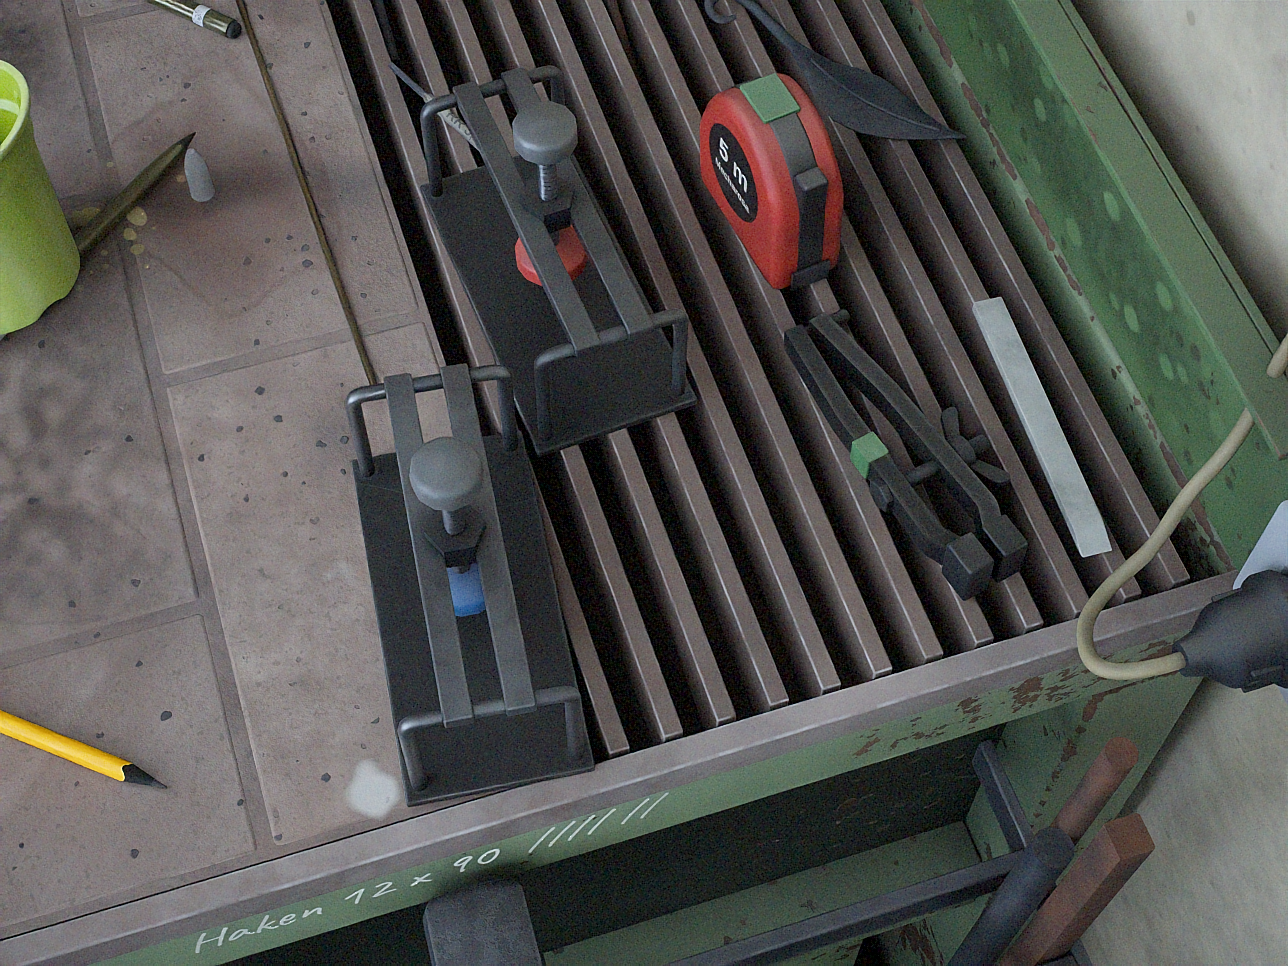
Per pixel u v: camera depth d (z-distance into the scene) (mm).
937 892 750
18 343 793
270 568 739
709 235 896
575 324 723
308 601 732
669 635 788
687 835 895
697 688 729
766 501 821
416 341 795
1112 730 829
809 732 709
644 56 902
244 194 835
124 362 788
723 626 757
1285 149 678
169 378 786
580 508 756
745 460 765
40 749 699
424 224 847
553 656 715
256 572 738
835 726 712
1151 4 744
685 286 881
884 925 761
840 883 997
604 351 787
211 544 744
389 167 917
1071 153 786
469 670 712
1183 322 730
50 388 781
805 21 923
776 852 959
